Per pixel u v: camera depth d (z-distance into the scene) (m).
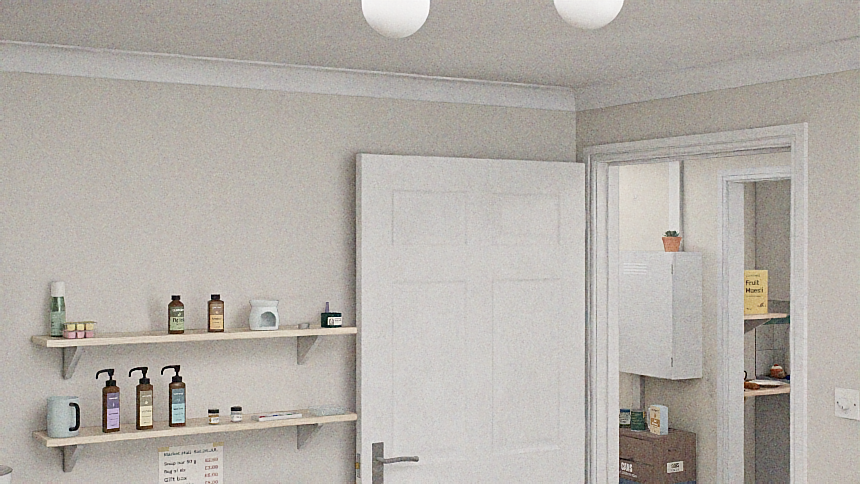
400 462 3.942
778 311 7.145
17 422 3.446
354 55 3.629
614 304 4.430
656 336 6.022
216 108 3.757
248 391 3.816
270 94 3.852
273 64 3.773
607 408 4.406
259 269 3.834
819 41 3.371
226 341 3.777
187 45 3.444
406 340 3.946
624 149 4.226
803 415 3.528
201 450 3.733
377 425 3.889
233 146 3.787
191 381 3.717
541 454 4.233
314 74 3.893
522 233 4.189
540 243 4.233
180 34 3.259
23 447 3.455
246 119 3.809
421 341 3.976
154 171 3.654
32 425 3.468
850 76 3.397
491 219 4.118
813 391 3.515
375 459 3.879
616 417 4.437
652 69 3.924
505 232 4.151
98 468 3.568
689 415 6.108
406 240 3.951
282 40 3.357
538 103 4.393
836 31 3.210
